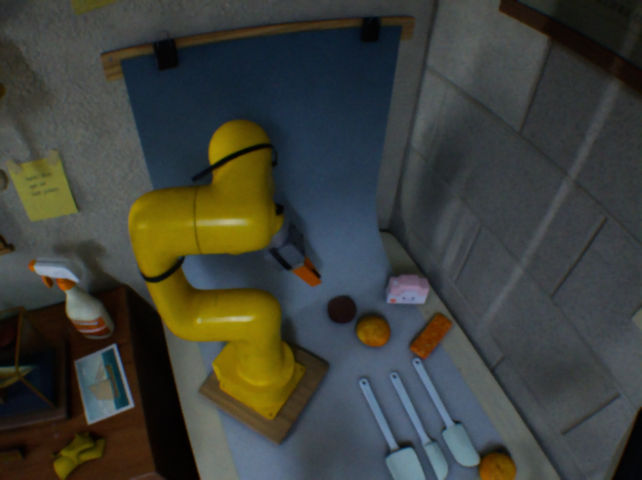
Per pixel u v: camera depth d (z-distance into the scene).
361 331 0.861
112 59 0.538
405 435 0.732
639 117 0.412
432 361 0.845
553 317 0.645
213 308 0.569
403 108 0.873
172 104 0.631
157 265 0.453
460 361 0.847
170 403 1.056
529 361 0.726
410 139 0.932
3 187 0.481
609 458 0.555
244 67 0.639
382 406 0.772
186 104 0.642
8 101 0.519
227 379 0.706
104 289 0.885
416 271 1.019
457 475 0.676
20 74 0.502
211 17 0.579
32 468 0.579
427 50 0.773
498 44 0.597
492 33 0.601
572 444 0.641
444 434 0.726
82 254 0.790
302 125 0.769
